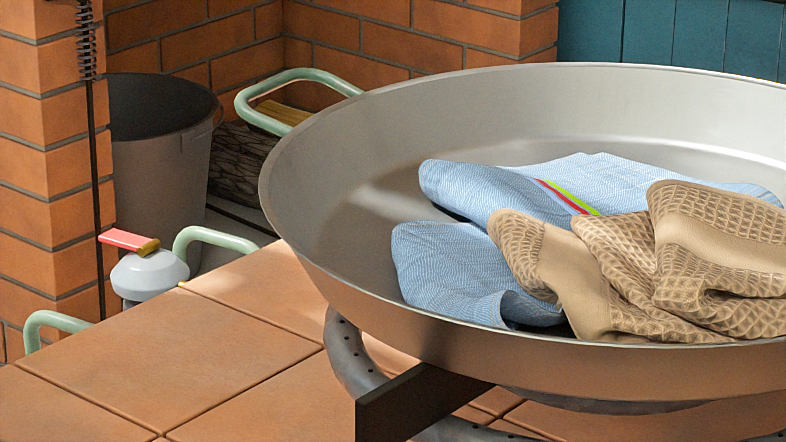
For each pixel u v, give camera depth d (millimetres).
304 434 1173
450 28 3062
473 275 1041
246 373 1247
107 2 2972
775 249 1020
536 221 1086
